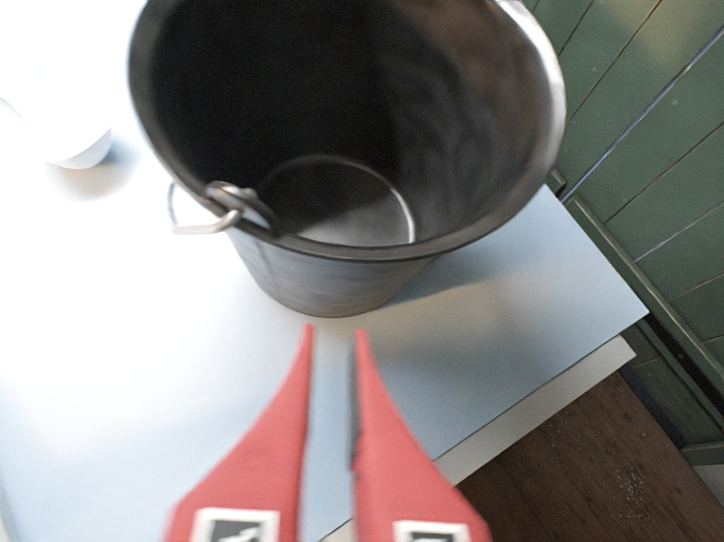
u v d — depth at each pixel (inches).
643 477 57.46
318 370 21.47
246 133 21.24
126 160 24.14
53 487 18.64
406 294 23.32
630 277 54.03
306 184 24.52
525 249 25.06
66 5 27.21
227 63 18.23
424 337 22.64
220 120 19.19
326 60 20.66
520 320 23.55
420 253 12.40
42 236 22.19
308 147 24.46
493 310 23.57
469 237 12.80
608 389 60.95
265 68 19.81
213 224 11.79
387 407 6.72
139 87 13.30
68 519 18.32
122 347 20.82
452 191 20.74
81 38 26.52
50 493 18.56
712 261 46.23
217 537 4.90
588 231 56.18
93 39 26.59
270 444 5.89
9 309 20.85
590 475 56.79
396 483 5.75
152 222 23.10
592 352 23.53
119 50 26.54
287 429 6.12
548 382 22.70
